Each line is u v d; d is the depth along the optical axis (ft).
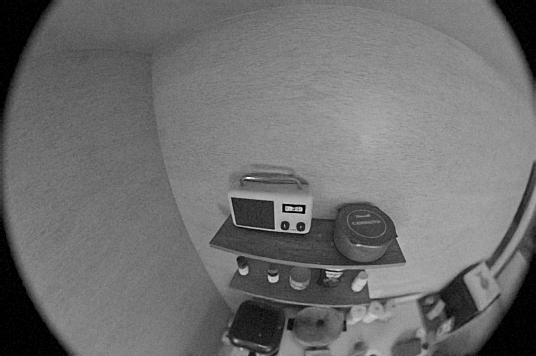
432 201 1.323
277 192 1.418
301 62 1.235
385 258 1.092
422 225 1.463
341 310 2.427
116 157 1.303
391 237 1.046
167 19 0.896
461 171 1.068
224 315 3.649
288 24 1.110
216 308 3.284
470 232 1.203
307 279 1.694
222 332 3.339
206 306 2.867
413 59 0.909
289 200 1.367
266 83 1.381
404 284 1.943
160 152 2.019
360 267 1.099
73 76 0.543
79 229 0.741
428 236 1.486
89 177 0.945
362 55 1.067
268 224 1.502
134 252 1.447
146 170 1.779
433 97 0.969
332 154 1.481
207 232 2.436
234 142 1.688
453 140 1.015
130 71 1.266
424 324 1.315
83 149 0.858
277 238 1.519
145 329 1.108
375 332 1.679
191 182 2.085
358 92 1.208
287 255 1.309
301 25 1.090
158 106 1.769
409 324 1.476
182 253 2.418
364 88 1.179
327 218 1.760
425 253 1.592
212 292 3.225
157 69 1.565
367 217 1.349
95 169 1.023
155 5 0.626
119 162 1.349
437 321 1.145
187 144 1.861
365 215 1.381
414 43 0.834
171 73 1.547
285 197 1.374
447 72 0.794
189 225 2.517
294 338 1.876
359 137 1.353
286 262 1.257
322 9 0.973
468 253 1.308
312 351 1.617
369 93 1.182
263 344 1.393
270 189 1.469
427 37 0.739
